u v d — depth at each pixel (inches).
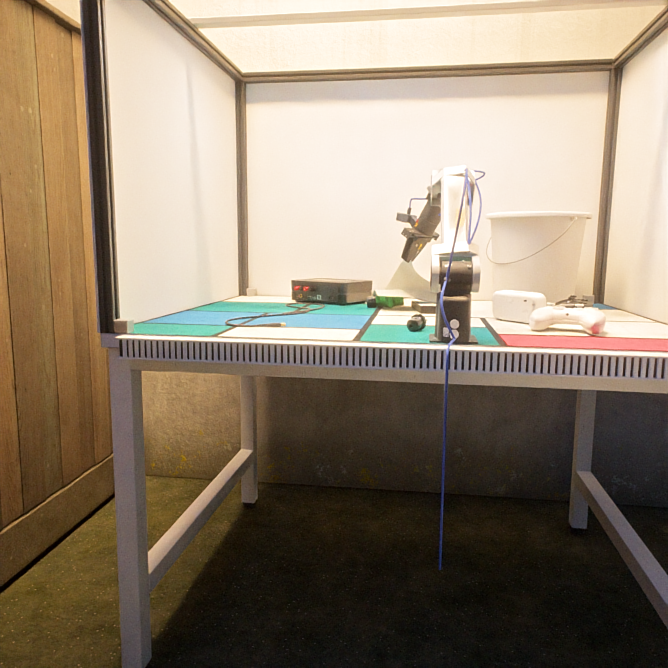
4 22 64.15
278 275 82.49
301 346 44.00
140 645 51.47
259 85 79.17
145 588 51.89
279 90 78.87
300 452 93.68
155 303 57.06
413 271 65.28
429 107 76.36
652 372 40.43
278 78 77.52
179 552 59.07
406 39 82.88
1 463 65.63
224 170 75.38
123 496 49.65
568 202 75.50
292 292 74.36
